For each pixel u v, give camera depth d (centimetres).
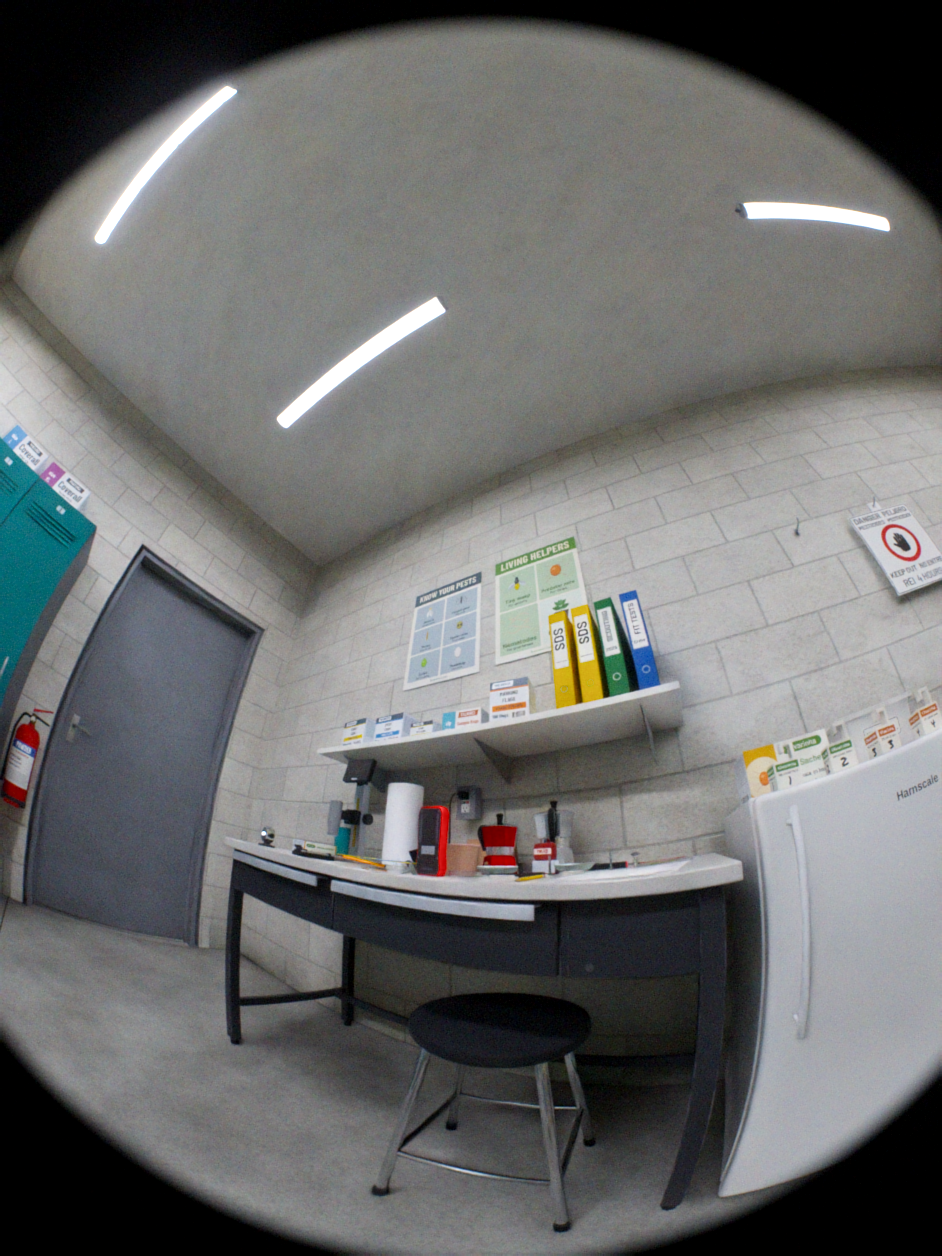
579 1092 37.8
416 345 158.9
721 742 96.5
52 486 86.3
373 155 62.5
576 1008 47.4
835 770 42.8
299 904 70.7
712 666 108.9
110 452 138.3
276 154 46.7
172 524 183.6
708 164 49.2
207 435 187.5
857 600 87.4
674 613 125.0
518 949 46.8
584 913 46.5
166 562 178.5
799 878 30.1
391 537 260.6
